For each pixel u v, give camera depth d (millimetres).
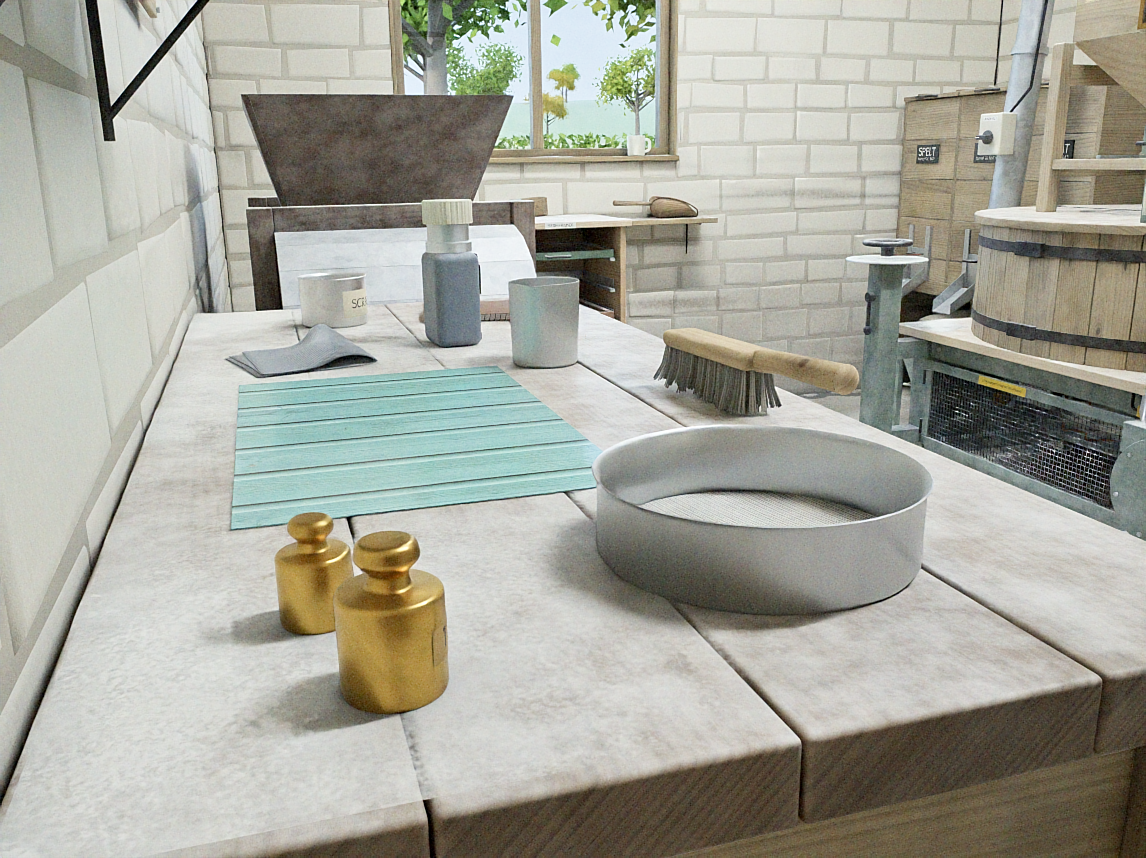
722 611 533
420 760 407
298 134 2061
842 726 424
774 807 418
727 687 456
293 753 409
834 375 806
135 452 908
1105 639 496
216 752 410
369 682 434
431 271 1292
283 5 3640
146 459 830
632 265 4306
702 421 922
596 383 1088
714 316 4486
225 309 3290
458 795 381
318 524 508
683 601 541
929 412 3289
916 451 818
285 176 2135
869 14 4344
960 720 439
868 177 4543
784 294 4562
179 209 1752
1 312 506
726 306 4487
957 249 4219
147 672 477
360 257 1896
